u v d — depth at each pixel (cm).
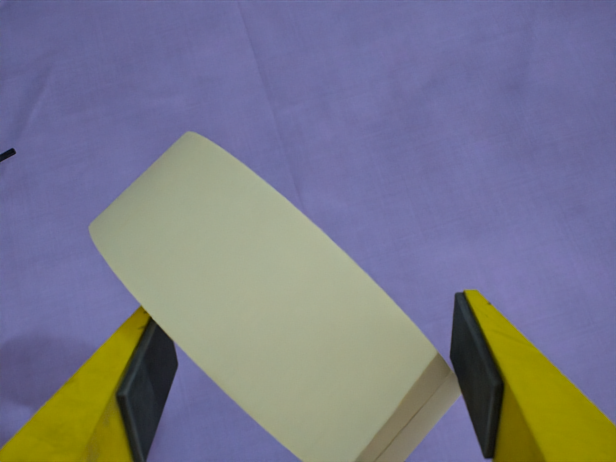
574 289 35.2
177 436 33.7
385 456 12.4
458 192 37.4
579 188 37.1
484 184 37.5
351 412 11.4
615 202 36.8
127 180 38.7
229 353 10.7
